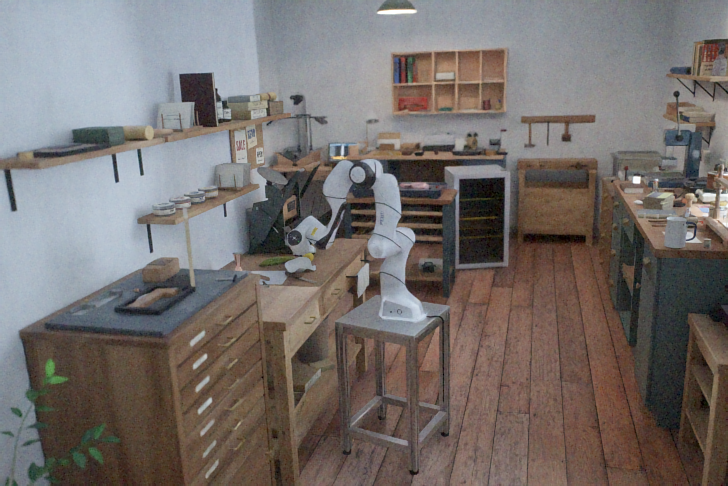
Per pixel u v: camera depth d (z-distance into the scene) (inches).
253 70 141.74
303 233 116.16
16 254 78.57
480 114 267.62
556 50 254.15
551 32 252.93
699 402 117.71
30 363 79.93
